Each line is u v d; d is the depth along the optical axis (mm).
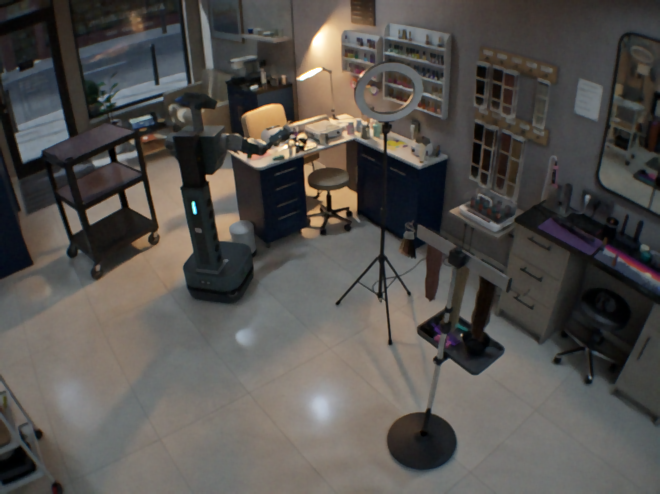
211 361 3015
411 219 3785
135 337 3200
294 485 2291
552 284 2728
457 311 1918
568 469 2210
